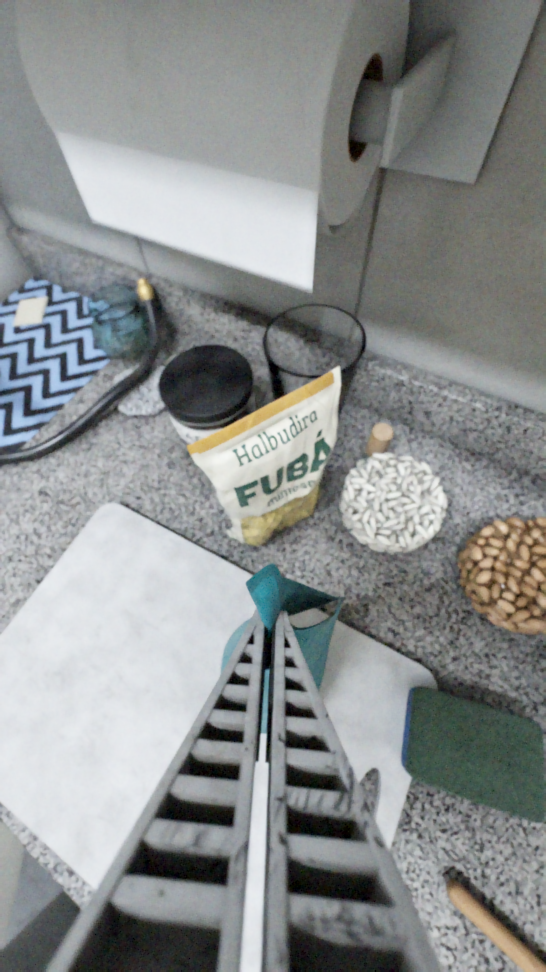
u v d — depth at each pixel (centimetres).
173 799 7.8
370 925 6.0
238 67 18.0
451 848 27.8
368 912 6.1
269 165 20.3
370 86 19.1
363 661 32.8
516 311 30.4
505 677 32.5
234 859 6.7
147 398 47.9
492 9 19.2
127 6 19.3
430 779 27.2
